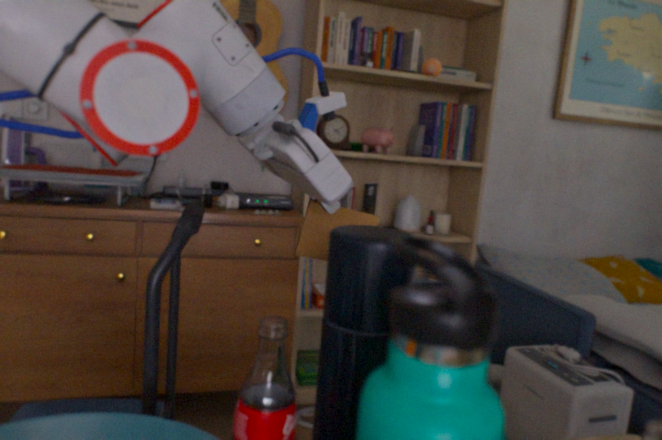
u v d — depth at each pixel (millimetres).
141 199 1811
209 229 1657
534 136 2392
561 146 2441
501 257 2226
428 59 1948
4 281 1504
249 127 501
